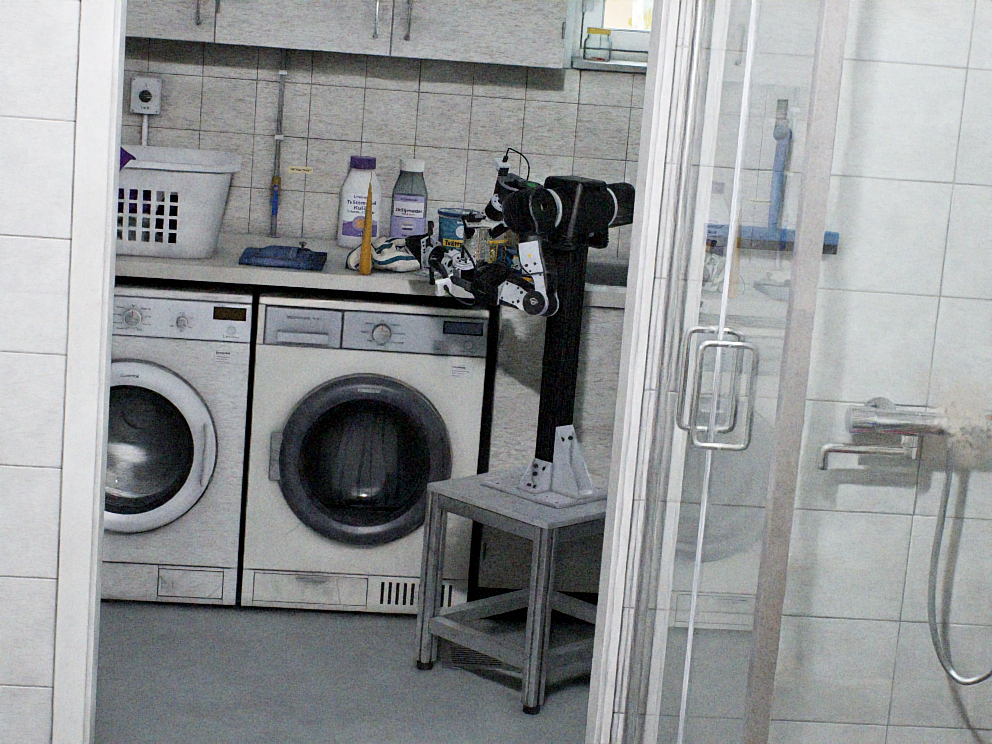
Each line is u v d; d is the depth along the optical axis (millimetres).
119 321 5416
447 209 5919
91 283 3657
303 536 5575
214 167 5366
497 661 5366
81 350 3679
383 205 5996
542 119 5984
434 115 5957
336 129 5942
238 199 5959
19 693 3810
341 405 5480
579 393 5540
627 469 3804
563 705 5100
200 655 5244
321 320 5459
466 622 5660
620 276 5955
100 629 5375
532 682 5000
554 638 5587
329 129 5941
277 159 5911
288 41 5567
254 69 5890
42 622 3786
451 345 5500
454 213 5840
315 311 5453
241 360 5467
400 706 5007
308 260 5454
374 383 5466
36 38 3579
